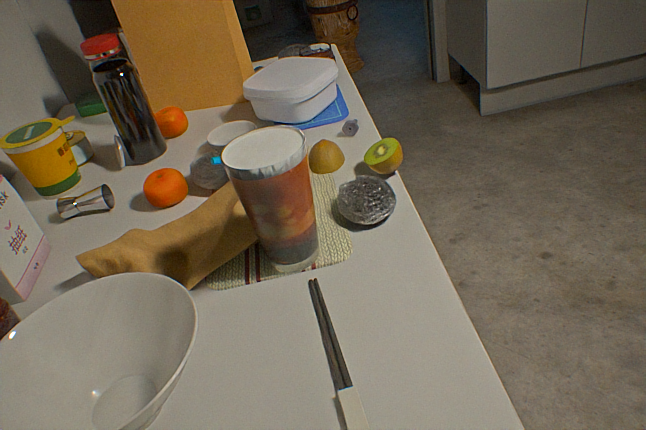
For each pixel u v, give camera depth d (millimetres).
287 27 4019
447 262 1624
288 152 509
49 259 709
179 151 904
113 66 845
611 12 2072
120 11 955
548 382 1236
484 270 1567
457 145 2170
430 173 2040
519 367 1282
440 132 2283
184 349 448
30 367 469
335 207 676
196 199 764
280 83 873
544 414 1175
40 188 831
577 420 1150
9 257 629
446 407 426
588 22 2083
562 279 1482
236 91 1019
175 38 973
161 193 733
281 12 4409
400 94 2673
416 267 564
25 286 647
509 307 1437
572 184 1820
